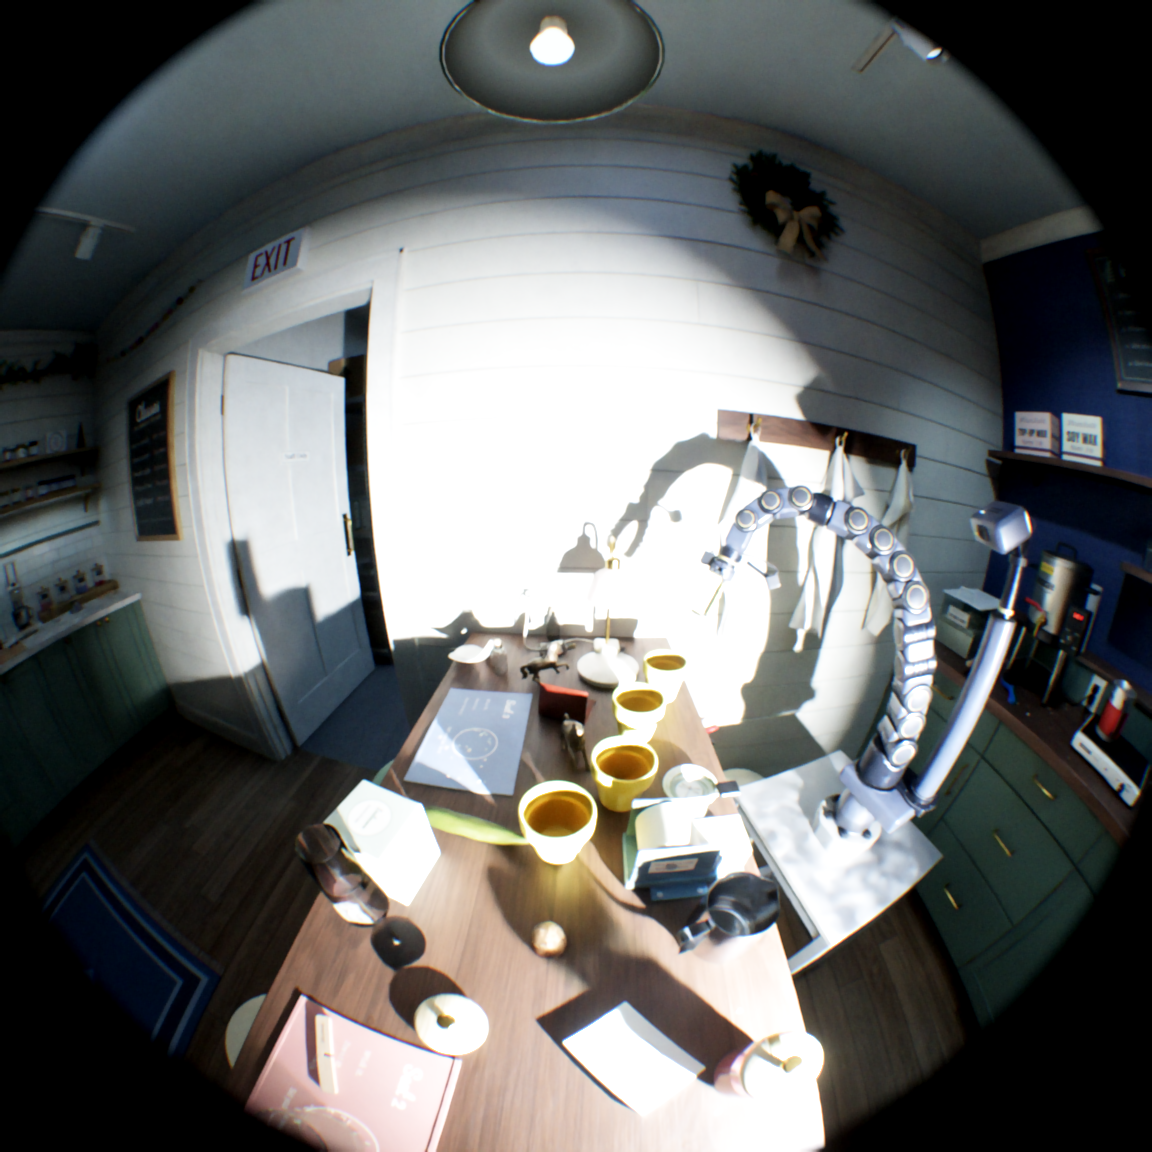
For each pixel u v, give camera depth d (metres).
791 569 1.033
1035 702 0.453
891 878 0.372
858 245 0.710
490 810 0.510
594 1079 0.117
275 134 0.419
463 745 0.653
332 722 1.844
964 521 0.927
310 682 1.761
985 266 0.561
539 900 0.359
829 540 0.922
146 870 0.500
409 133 0.648
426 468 1.018
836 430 0.893
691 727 0.705
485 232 0.816
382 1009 0.174
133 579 1.260
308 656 1.764
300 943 0.222
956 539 0.953
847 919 0.334
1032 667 0.585
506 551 1.071
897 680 0.458
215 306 0.863
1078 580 0.339
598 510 1.024
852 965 0.480
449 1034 0.157
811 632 1.071
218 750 1.373
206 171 0.393
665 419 0.948
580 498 1.018
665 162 0.706
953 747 0.345
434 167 0.737
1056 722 0.337
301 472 1.673
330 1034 0.114
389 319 0.886
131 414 0.980
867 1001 0.311
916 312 0.745
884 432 0.889
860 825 0.474
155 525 1.132
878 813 0.418
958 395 0.804
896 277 0.719
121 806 0.686
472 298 0.878
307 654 1.757
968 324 0.702
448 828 0.442
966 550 0.956
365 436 2.113
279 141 0.461
